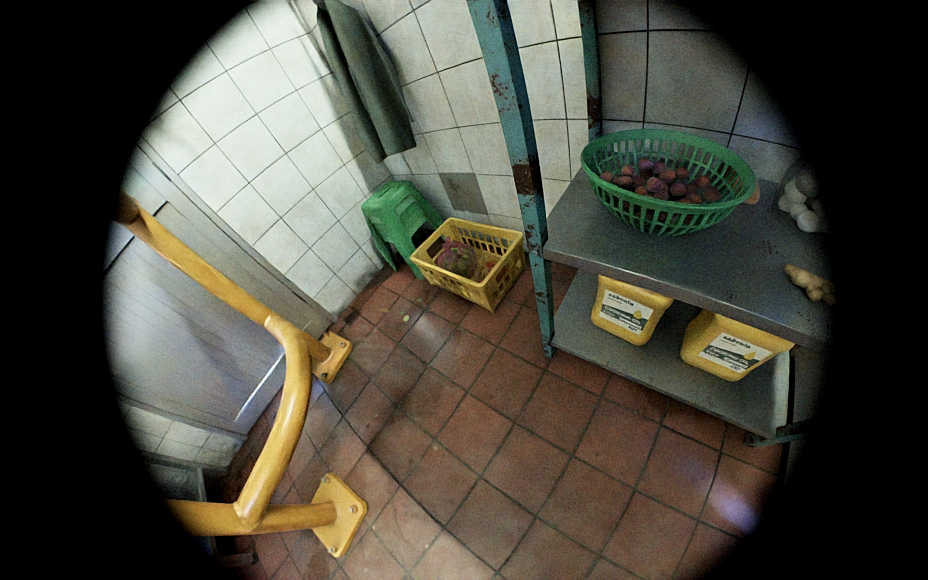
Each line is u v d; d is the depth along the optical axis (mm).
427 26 495
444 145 873
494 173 857
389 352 1035
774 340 292
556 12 344
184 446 711
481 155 820
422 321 1079
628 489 500
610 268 344
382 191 1061
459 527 568
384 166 1198
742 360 377
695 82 306
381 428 832
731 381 446
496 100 237
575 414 671
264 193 802
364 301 1296
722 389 446
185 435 715
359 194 1151
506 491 600
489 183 914
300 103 763
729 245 285
